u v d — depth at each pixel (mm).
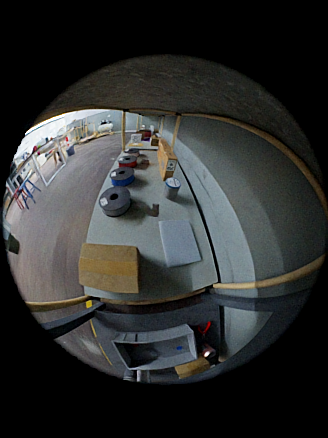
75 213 597
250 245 282
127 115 1881
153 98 212
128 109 503
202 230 557
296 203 82
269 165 159
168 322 266
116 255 285
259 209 243
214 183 507
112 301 287
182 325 254
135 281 254
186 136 759
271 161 143
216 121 328
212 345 152
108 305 346
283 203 136
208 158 518
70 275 353
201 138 535
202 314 298
